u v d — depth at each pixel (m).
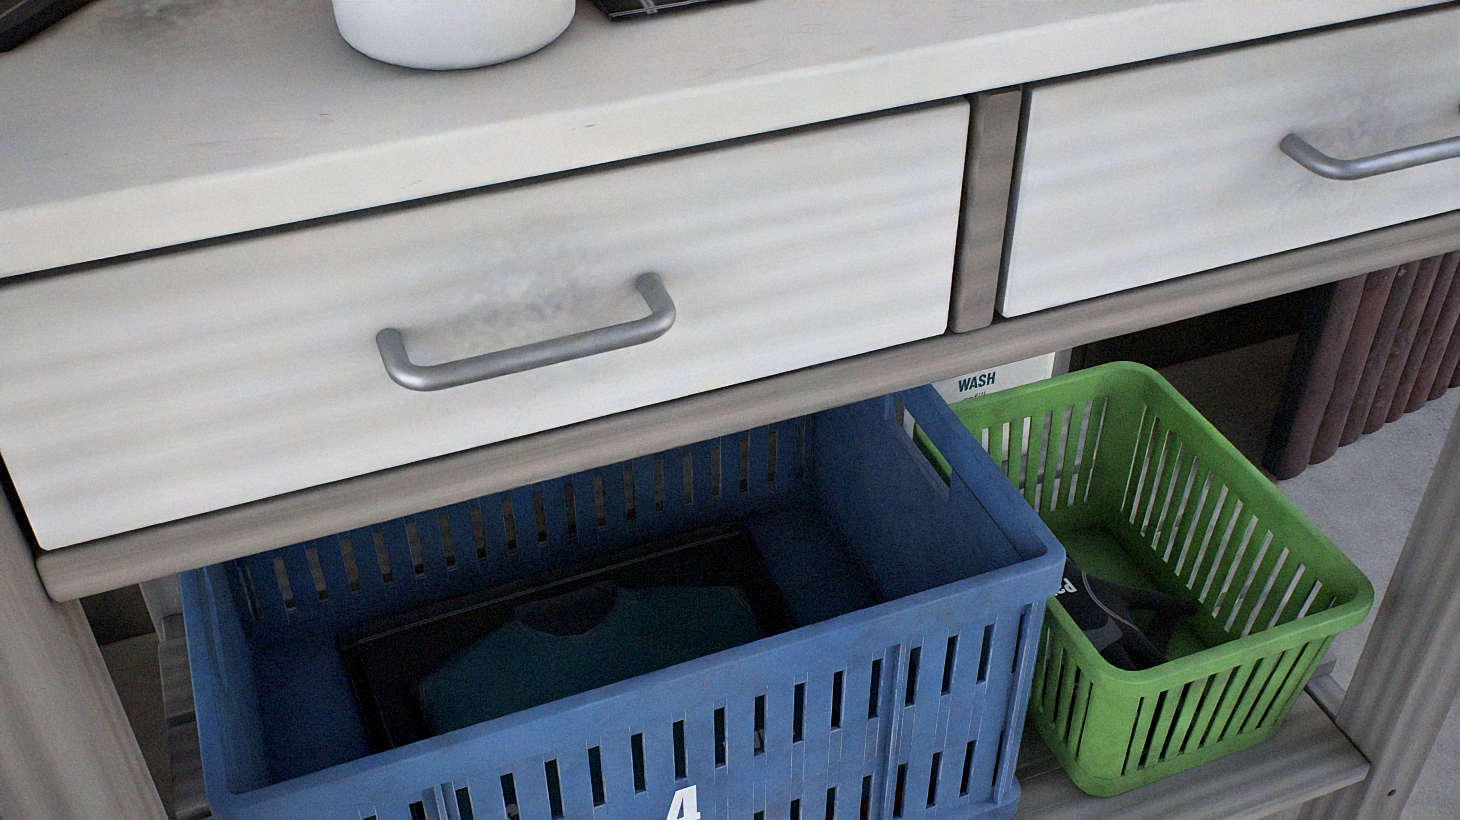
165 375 0.505
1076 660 0.947
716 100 0.493
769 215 0.561
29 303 0.472
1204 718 1.005
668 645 1.104
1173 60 0.593
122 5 0.545
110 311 0.484
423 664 1.101
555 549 1.188
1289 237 0.680
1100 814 1.029
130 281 0.480
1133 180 0.622
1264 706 1.029
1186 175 0.632
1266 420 1.610
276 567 1.226
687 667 0.798
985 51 0.522
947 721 0.927
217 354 0.508
